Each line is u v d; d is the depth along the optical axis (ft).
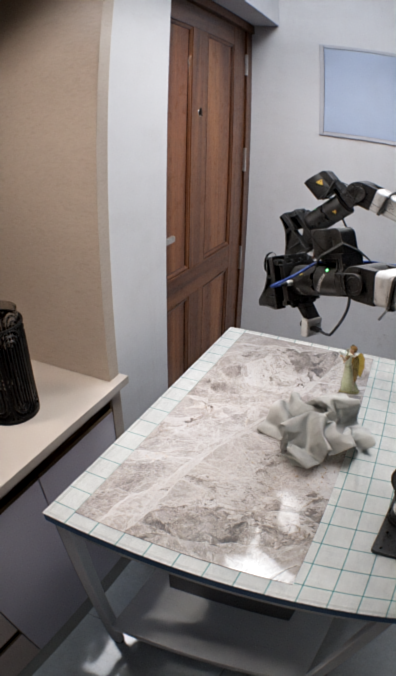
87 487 2.567
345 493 2.526
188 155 4.875
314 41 5.155
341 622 3.843
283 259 2.551
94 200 2.799
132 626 3.280
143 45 2.697
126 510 2.407
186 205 5.185
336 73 5.322
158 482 2.629
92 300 3.195
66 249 3.076
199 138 4.977
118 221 3.191
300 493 2.539
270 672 2.765
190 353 6.348
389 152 5.683
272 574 1.994
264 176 6.674
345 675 3.096
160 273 3.986
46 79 2.467
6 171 2.962
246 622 3.348
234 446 2.946
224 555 2.123
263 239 7.201
